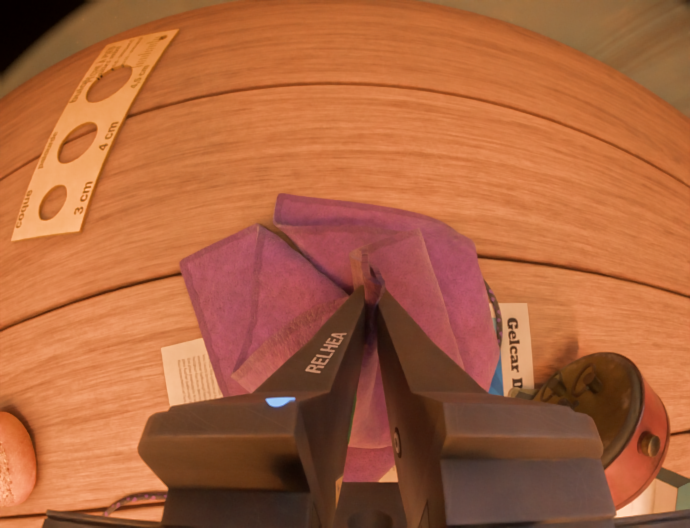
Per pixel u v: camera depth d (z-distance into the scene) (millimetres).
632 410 166
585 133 224
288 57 160
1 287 149
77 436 196
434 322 210
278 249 186
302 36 154
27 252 151
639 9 88
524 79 197
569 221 239
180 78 144
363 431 195
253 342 208
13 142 106
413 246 198
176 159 168
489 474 55
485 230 228
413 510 90
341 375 85
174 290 193
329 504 91
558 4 128
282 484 62
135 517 219
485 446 54
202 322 201
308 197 196
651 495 292
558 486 55
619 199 243
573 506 53
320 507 78
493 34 177
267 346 149
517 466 56
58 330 176
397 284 202
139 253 181
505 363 252
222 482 61
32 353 172
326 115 183
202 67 145
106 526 68
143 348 197
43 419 186
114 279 180
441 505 55
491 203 223
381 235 204
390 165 203
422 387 76
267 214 196
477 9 163
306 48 159
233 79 157
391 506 56
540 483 55
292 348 141
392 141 198
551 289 248
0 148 100
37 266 158
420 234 200
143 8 83
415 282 204
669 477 261
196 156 172
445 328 212
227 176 182
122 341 192
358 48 167
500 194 223
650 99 220
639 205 249
